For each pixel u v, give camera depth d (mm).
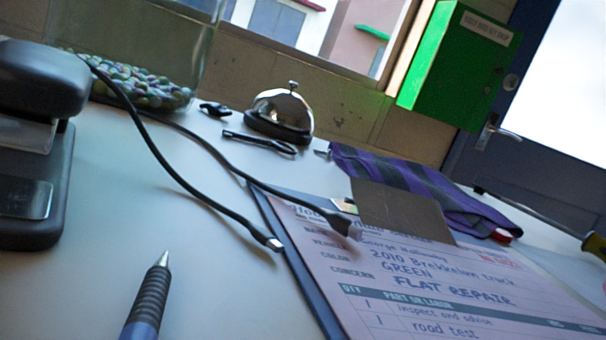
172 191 245
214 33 1378
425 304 214
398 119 1620
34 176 185
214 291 168
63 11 1265
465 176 1772
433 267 268
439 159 1716
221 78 1427
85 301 138
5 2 1225
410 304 208
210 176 293
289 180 354
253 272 193
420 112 1491
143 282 145
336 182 405
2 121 137
